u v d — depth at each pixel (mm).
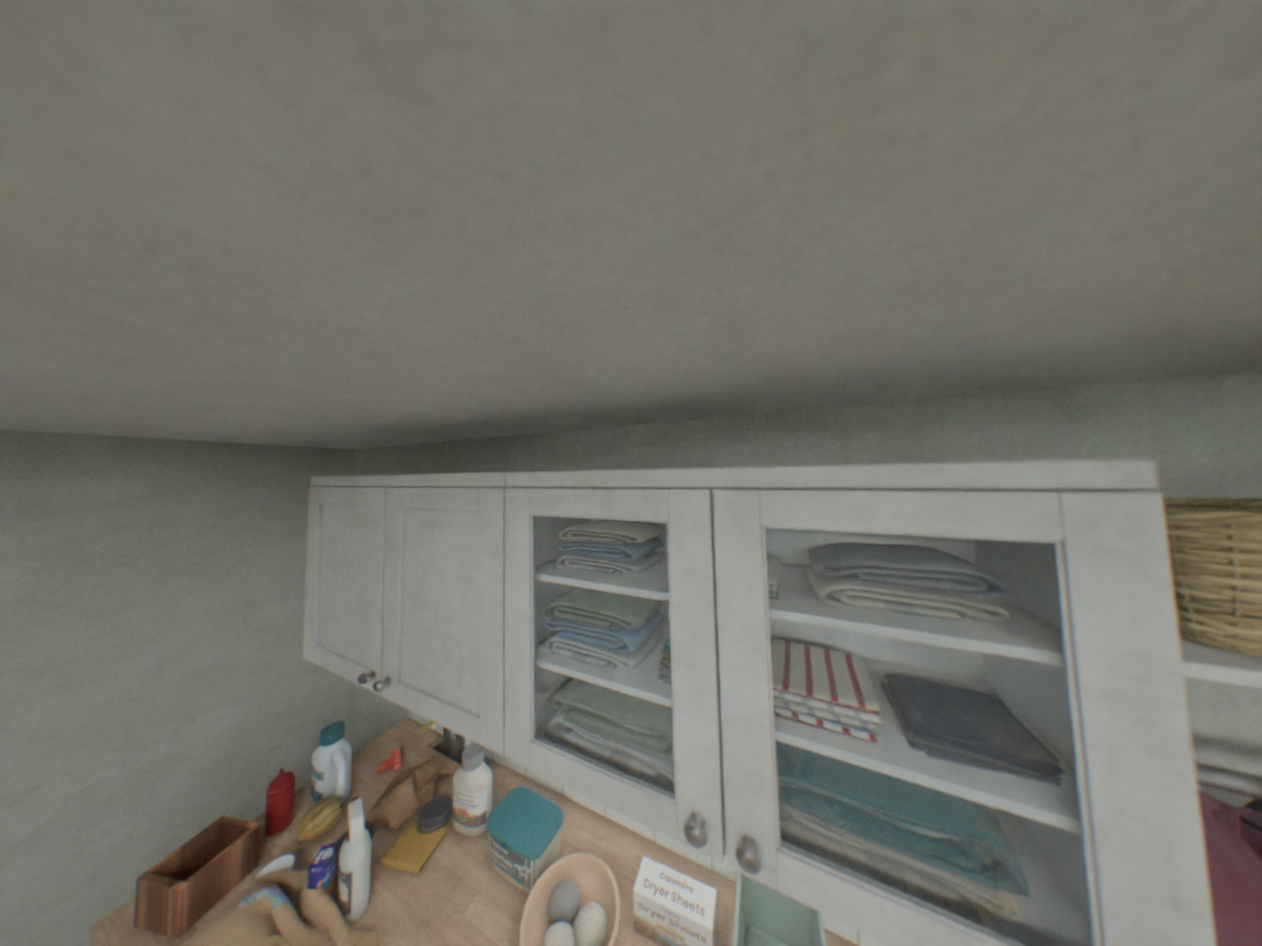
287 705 1318
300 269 221
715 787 472
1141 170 156
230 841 801
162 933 677
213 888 721
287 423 822
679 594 507
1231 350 399
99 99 121
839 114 130
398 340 337
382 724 1369
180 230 185
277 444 1302
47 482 906
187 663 1103
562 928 641
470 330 316
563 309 279
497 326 309
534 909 688
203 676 1132
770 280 241
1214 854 378
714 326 315
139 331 309
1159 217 186
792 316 297
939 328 326
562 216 179
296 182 156
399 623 815
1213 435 496
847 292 259
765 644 451
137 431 918
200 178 154
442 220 181
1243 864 352
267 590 1281
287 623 1329
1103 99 126
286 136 135
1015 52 111
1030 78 119
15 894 846
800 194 167
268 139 136
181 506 1107
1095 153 147
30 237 189
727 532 480
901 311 291
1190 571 338
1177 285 255
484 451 1176
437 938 667
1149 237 202
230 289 243
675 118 131
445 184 158
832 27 104
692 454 845
